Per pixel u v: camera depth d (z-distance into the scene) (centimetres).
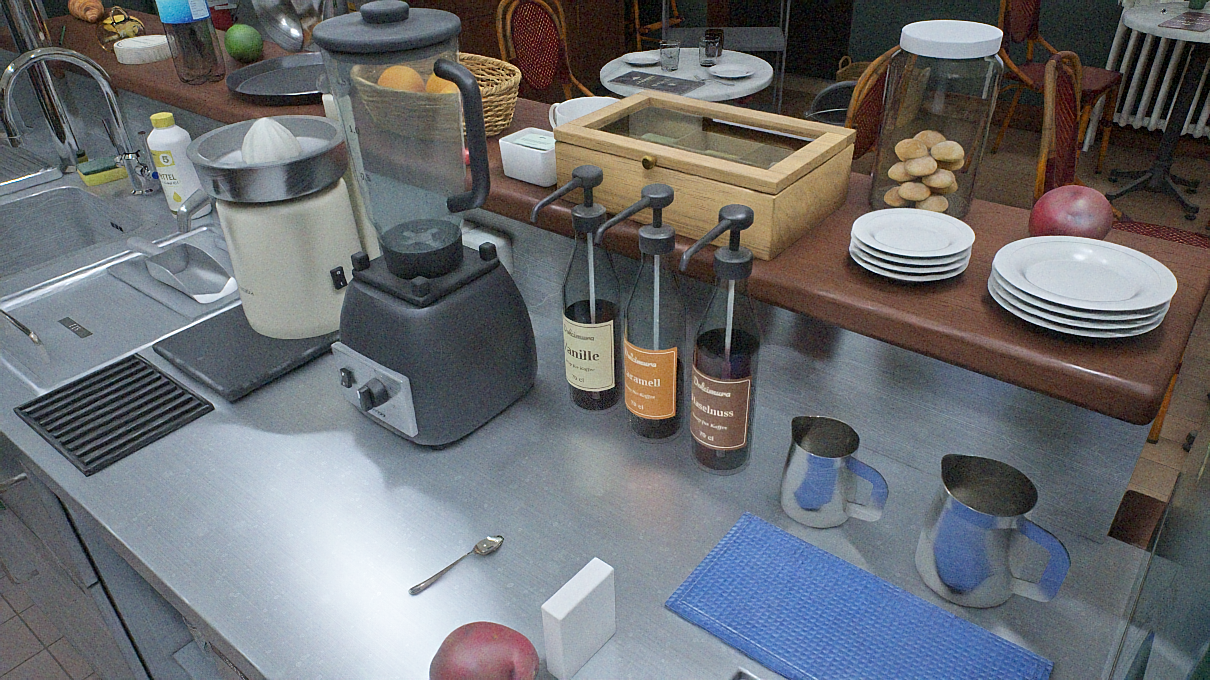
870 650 74.1
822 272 87.3
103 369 114.8
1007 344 75.3
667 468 95.5
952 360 78.5
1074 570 81.4
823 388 97.3
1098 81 356.1
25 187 173.3
